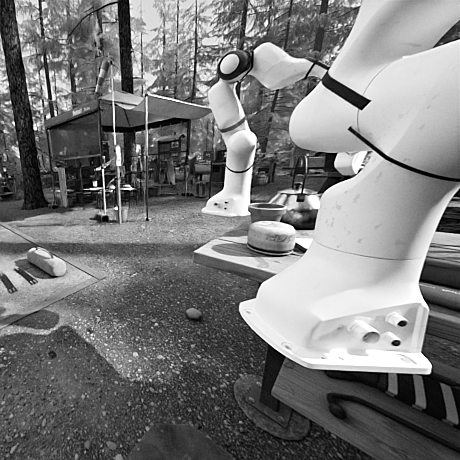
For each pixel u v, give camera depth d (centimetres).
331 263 32.9
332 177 424.3
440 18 25.1
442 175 24.2
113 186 788.2
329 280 32.0
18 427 91.0
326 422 58.5
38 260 225.2
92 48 1709.7
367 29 27.4
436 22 25.5
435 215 26.6
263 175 708.7
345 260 31.5
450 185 24.8
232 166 103.4
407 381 63.0
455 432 54.8
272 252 62.1
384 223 28.1
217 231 310.4
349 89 29.2
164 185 910.8
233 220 357.6
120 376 109.4
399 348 30.2
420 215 26.6
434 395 59.2
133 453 69.9
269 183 751.6
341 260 31.9
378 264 29.3
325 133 33.0
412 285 29.1
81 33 1698.9
